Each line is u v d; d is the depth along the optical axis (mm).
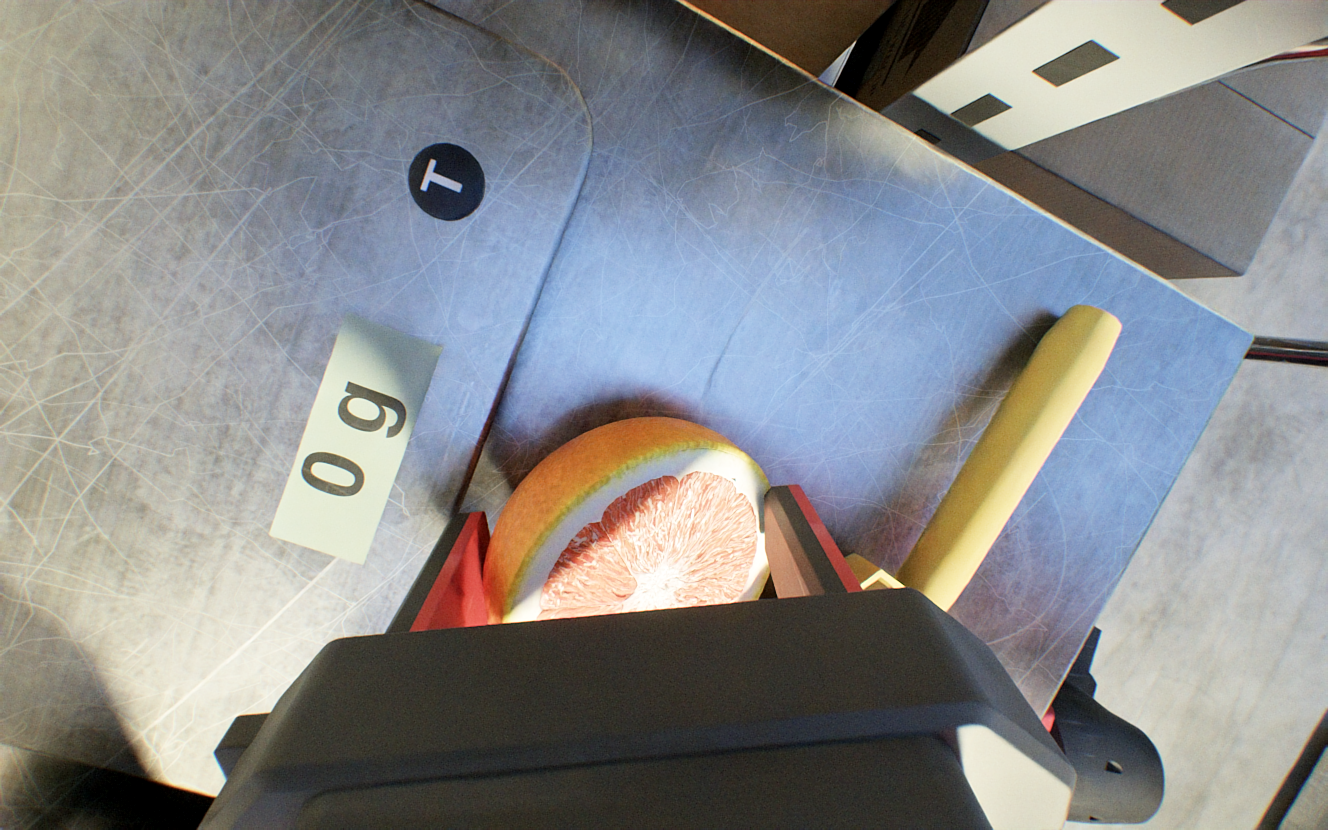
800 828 71
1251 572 1229
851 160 190
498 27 175
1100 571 219
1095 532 216
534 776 79
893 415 203
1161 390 212
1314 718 1294
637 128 182
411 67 154
